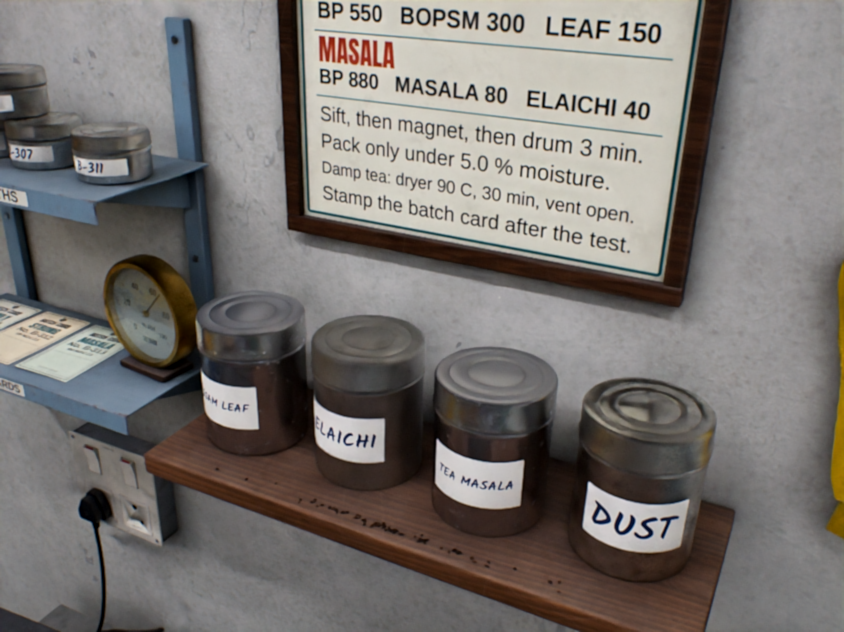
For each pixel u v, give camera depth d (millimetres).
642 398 658
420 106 736
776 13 592
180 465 785
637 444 605
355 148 782
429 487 763
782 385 689
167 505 1108
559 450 812
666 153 655
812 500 714
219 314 782
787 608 763
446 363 704
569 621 636
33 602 1403
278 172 842
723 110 632
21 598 1418
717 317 693
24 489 1283
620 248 701
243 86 823
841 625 745
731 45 613
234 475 773
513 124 703
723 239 667
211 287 934
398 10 712
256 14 786
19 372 902
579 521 672
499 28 678
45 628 1038
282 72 778
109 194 755
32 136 806
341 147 788
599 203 695
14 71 812
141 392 870
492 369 696
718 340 700
